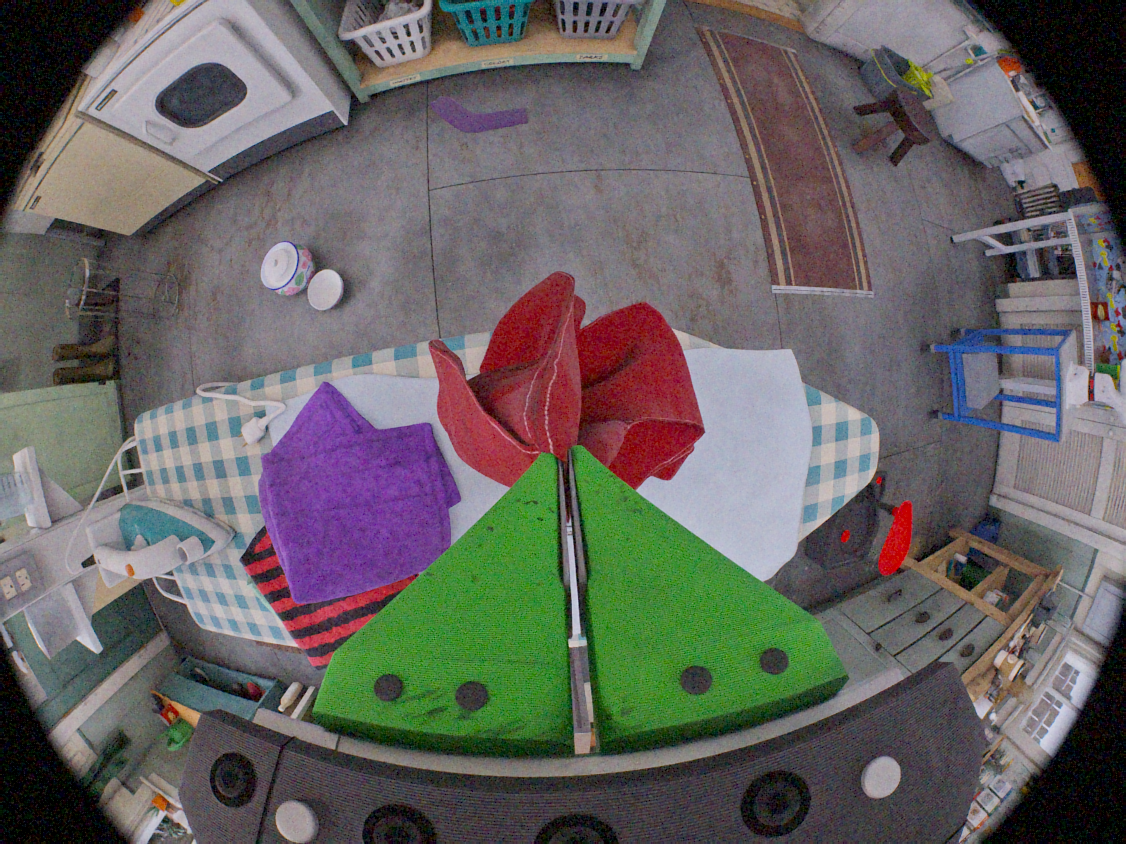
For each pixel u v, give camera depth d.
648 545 0.069
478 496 0.387
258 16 0.349
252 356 1.174
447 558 0.069
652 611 0.055
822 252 1.212
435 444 0.373
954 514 1.472
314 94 0.784
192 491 0.370
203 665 1.349
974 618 0.813
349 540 0.327
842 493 0.412
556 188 1.150
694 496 0.399
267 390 0.359
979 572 1.330
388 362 0.363
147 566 0.254
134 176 0.604
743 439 0.392
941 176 1.152
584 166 1.140
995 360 1.000
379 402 0.368
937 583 1.144
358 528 0.336
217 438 0.363
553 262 1.191
